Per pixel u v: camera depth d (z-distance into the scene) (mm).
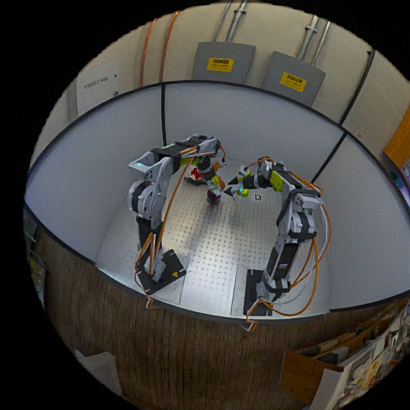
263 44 341
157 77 522
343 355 556
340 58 246
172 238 606
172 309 439
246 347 991
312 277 642
